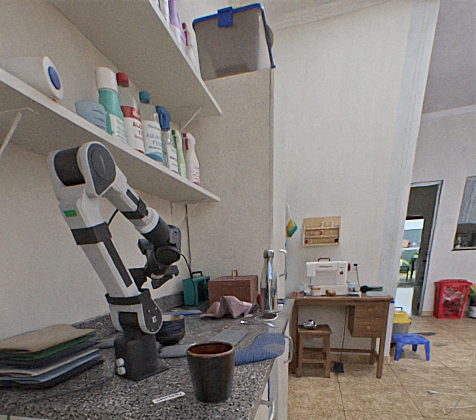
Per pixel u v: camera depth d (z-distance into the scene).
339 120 2.678
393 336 3.347
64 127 0.641
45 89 0.548
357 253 2.949
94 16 0.874
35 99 0.539
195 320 1.222
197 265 1.768
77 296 0.935
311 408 2.329
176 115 1.444
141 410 0.521
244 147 1.530
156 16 0.875
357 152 2.713
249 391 0.577
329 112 2.678
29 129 0.650
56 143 0.725
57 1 0.828
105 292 1.062
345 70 2.575
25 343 0.612
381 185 2.742
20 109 0.563
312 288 2.730
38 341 0.624
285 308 1.405
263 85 1.437
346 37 2.518
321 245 3.005
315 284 2.973
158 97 1.282
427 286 5.177
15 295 0.741
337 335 3.227
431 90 3.870
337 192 2.838
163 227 0.675
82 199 0.493
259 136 1.500
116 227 1.107
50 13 0.831
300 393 2.582
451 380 2.720
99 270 0.576
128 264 1.189
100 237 0.530
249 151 1.530
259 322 1.091
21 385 0.616
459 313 5.176
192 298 1.565
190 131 1.568
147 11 0.858
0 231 0.703
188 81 1.176
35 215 0.787
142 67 1.088
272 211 1.588
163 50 1.006
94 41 0.965
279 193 1.822
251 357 0.734
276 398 1.416
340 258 2.998
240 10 1.404
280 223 1.937
